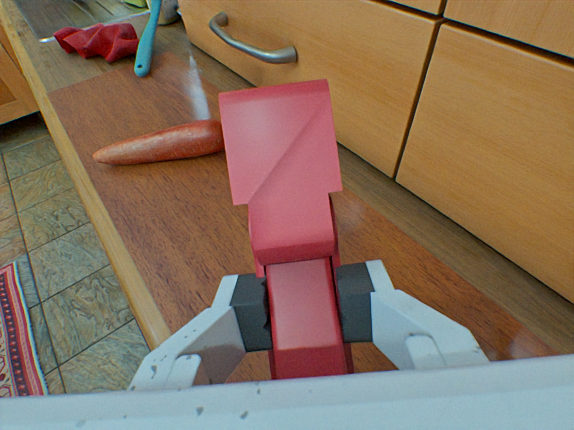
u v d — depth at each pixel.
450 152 0.267
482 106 0.226
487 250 0.285
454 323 0.068
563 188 0.210
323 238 0.081
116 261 0.293
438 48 0.230
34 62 0.580
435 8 0.218
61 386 1.052
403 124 0.292
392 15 0.246
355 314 0.086
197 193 0.343
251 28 0.410
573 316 0.244
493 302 0.253
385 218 0.312
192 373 0.065
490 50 0.204
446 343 0.063
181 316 0.255
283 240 0.081
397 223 0.309
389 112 0.298
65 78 0.532
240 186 0.080
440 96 0.248
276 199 0.080
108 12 0.754
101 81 0.517
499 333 0.237
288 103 0.079
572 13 0.164
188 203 0.334
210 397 0.052
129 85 0.504
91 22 0.715
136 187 0.352
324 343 0.086
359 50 0.289
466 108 0.236
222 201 0.334
